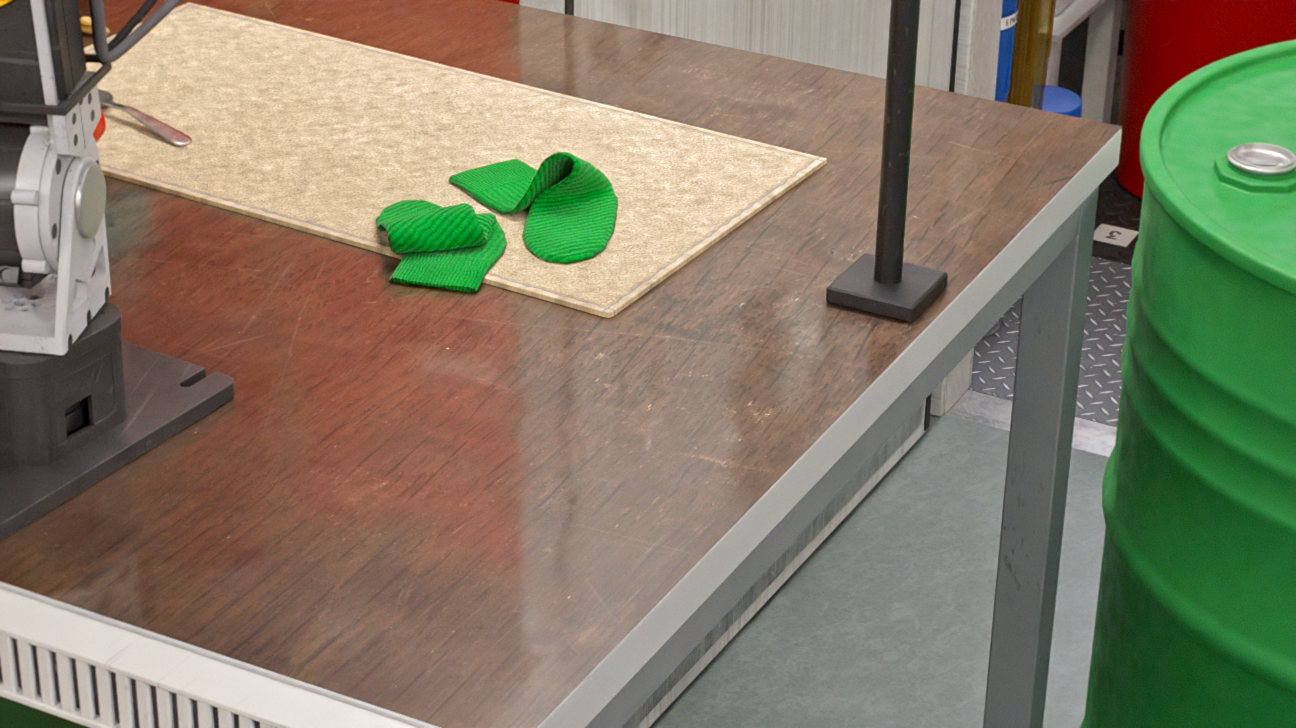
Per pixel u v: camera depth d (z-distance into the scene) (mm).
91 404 1515
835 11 2843
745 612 3022
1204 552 1975
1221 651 1976
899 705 2915
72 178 1462
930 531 3240
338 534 1456
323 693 1328
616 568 1430
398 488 1501
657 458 1536
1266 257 1846
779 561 3076
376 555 1438
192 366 1603
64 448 1502
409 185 1860
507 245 1776
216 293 1714
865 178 1894
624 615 1390
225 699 1322
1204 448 1948
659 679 1454
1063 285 2008
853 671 2972
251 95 2001
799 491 1552
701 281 1742
